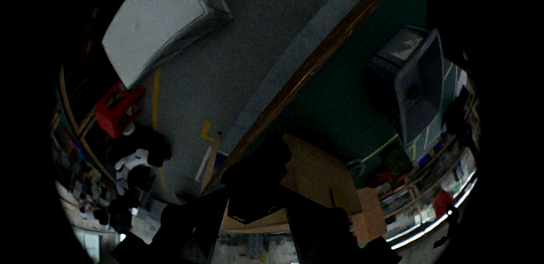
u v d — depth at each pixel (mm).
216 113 1100
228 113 1105
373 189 495
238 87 939
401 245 706
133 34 252
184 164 1721
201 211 69
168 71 784
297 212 83
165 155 1270
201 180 2096
